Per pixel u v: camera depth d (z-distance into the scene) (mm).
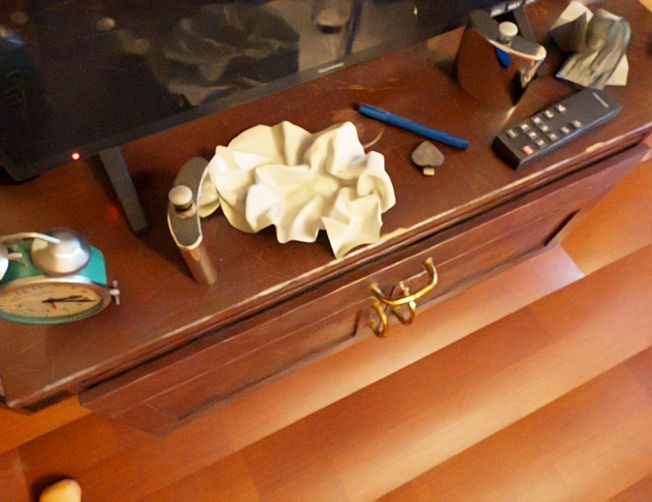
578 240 1264
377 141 617
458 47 638
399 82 662
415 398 1083
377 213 544
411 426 1057
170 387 715
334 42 563
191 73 509
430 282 746
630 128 634
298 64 566
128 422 766
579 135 624
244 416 1060
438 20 610
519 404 1082
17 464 1011
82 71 452
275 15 496
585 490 1009
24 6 385
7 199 571
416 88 657
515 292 1198
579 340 1148
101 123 511
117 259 540
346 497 995
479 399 1085
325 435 1046
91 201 572
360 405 1075
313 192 577
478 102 649
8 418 1049
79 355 493
